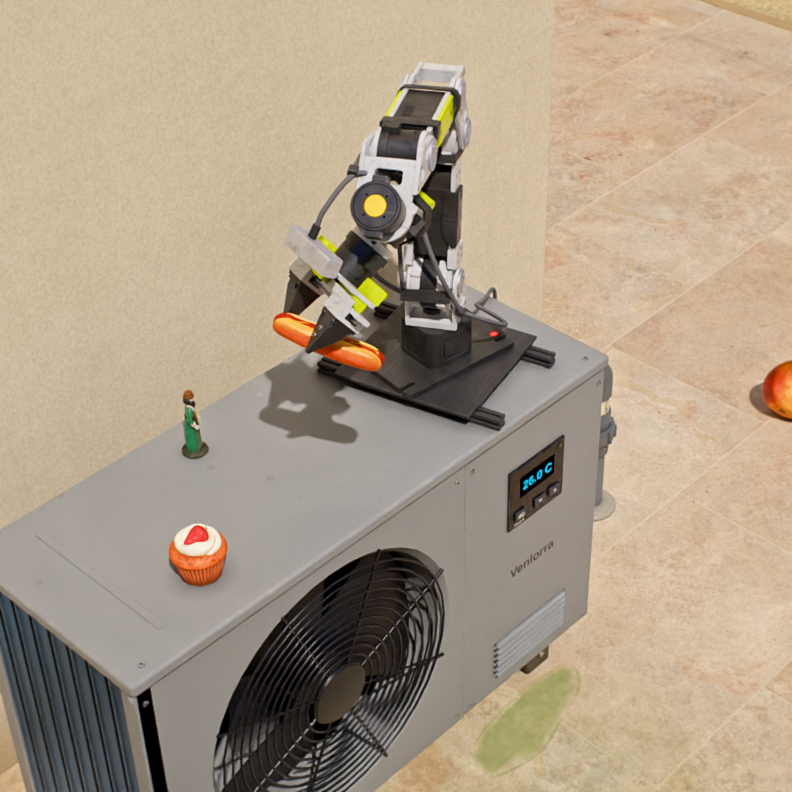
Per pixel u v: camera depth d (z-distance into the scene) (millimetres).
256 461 2337
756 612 2933
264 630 2163
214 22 2319
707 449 3296
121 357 2473
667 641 2883
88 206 2295
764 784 2630
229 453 2353
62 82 2169
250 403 2445
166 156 2363
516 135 2970
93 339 2414
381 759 2549
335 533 2213
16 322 2291
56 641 2134
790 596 2963
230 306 2603
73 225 2290
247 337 2666
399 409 2424
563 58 4692
